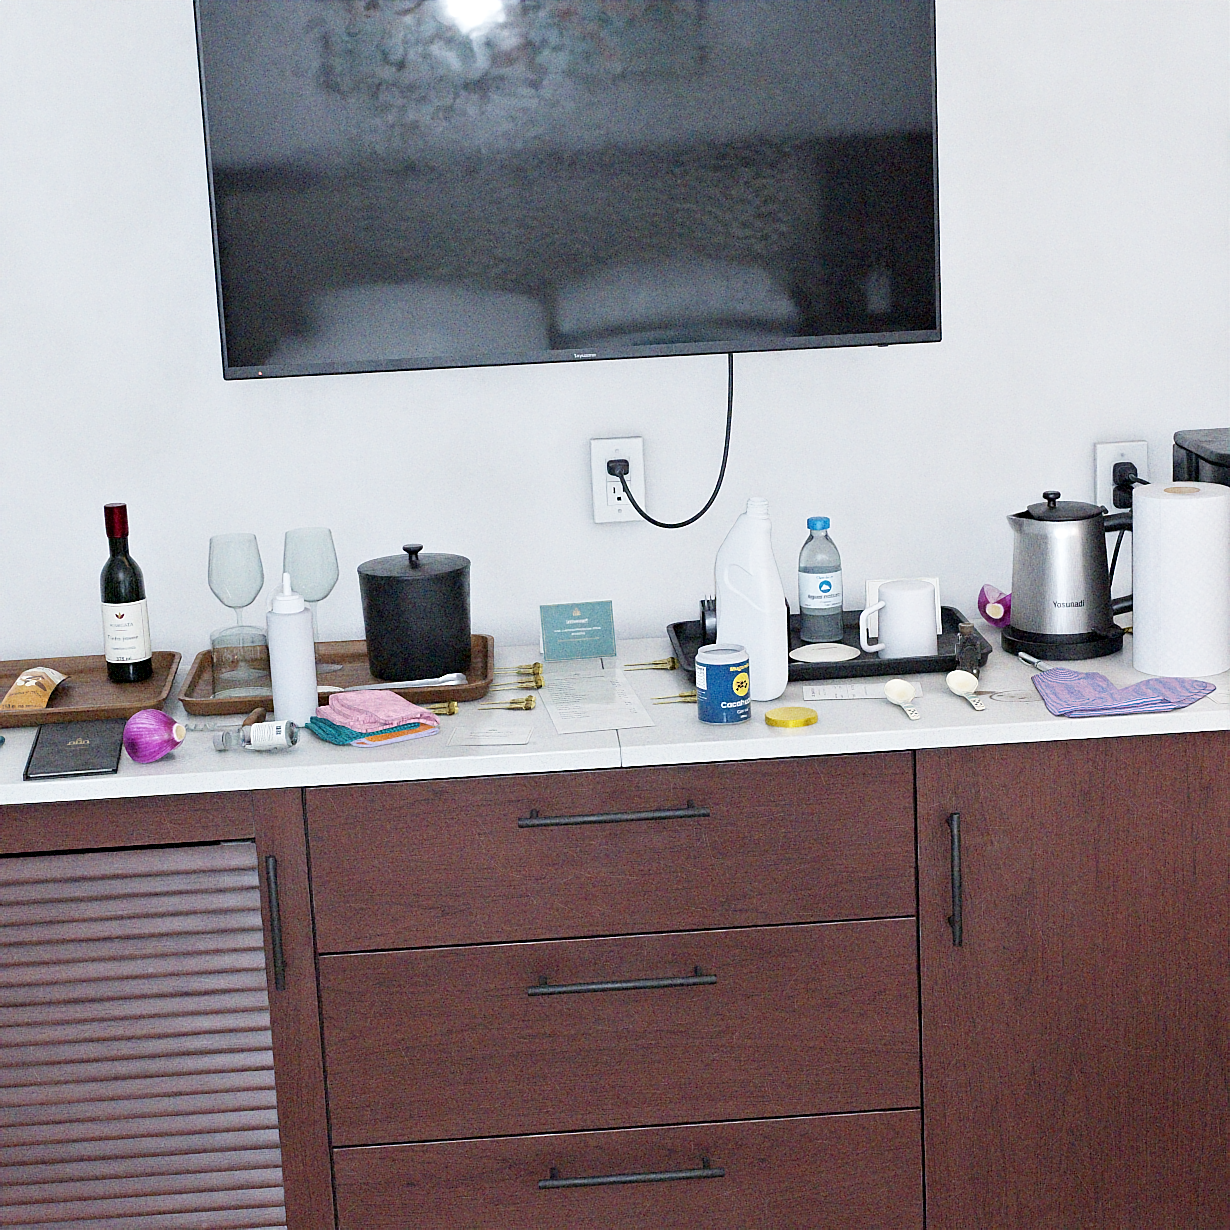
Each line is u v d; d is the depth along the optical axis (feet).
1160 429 12.165
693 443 12.053
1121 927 10.747
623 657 11.835
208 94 11.342
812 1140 10.876
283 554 12.056
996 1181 10.965
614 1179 10.708
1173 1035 10.866
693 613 12.230
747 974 10.698
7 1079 10.628
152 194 11.663
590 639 11.848
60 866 10.458
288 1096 10.699
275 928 10.386
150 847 11.837
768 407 12.036
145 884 10.488
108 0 11.469
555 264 11.590
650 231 11.582
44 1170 10.736
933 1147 10.914
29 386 11.819
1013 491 12.190
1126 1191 11.009
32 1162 10.708
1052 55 11.758
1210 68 11.812
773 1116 10.871
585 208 11.543
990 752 10.549
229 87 11.340
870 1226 10.977
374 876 10.513
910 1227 10.988
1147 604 11.065
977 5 11.691
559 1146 10.816
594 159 11.498
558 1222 10.891
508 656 11.953
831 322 11.718
